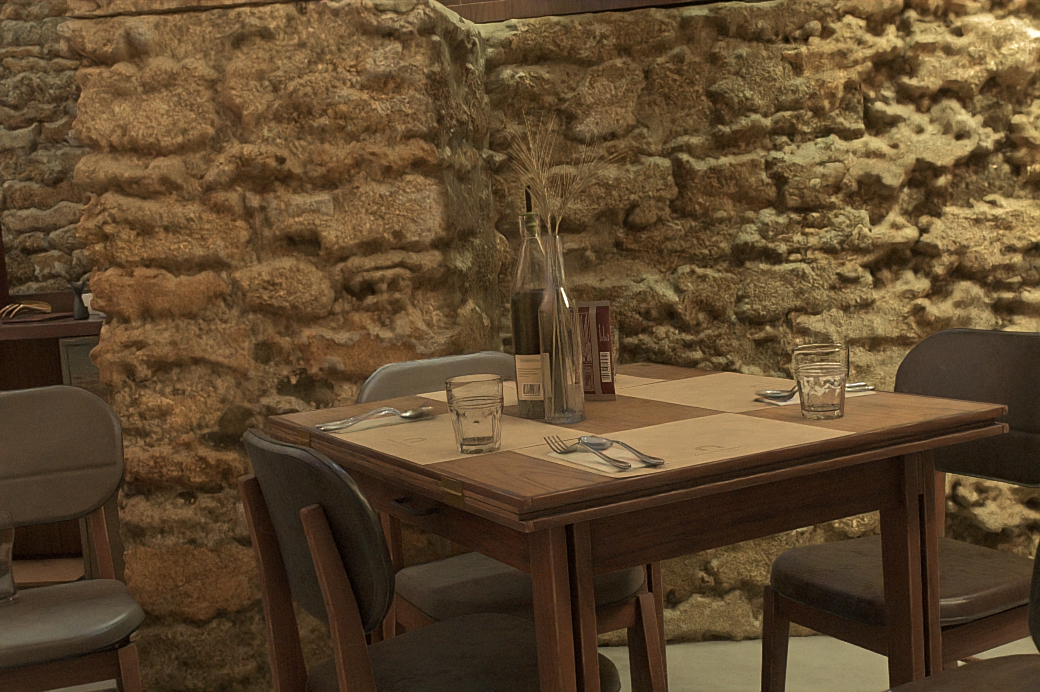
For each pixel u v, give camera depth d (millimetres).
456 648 2036
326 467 1678
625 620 2406
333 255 2733
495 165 3226
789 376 3263
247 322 2756
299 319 2753
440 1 3348
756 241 3215
